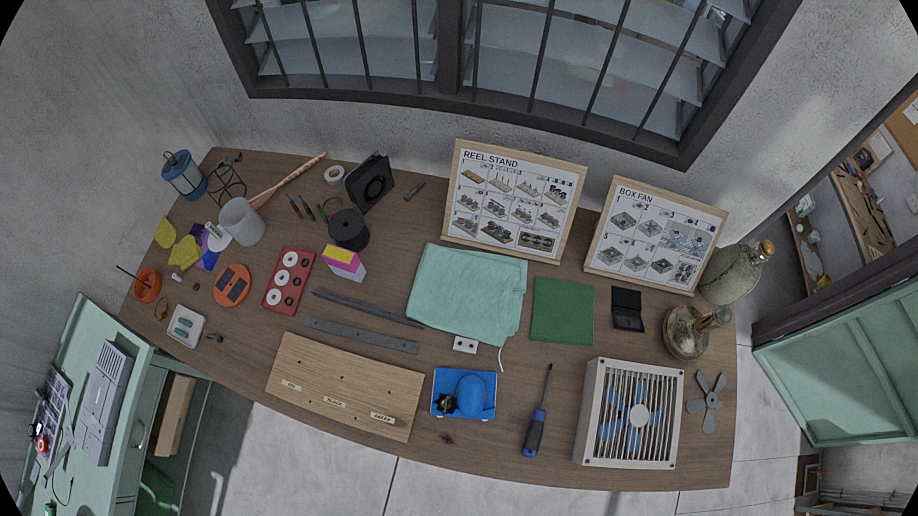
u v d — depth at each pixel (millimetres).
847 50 249
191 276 728
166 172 727
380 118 773
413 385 626
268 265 753
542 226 735
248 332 674
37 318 572
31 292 547
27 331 525
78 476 473
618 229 704
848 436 916
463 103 683
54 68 461
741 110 470
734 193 660
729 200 687
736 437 1272
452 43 571
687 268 711
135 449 638
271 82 733
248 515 1074
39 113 465
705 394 629
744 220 723
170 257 748
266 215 819
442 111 717
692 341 622
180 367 887
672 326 652
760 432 1267
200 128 913
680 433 591
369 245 785
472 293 727
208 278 729
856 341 830
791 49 315
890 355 658
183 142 1006
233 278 720
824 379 1049
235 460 1195
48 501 390
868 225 943
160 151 1096
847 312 844
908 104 737
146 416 709
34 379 536
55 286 655
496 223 752
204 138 964
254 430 1278
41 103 460
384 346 673
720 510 1091
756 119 469
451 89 677
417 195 855
